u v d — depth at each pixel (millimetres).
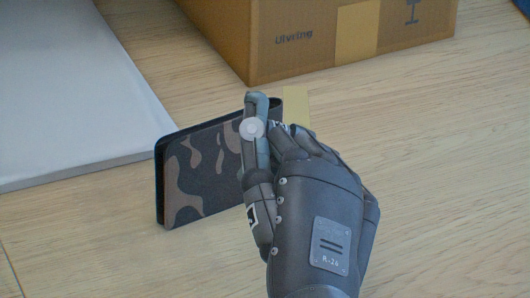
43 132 1356
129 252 1240
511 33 1543
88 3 1546
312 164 1093
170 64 1478
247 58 1428
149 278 1214
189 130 1228
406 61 1494
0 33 1493
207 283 1211
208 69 1472
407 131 1394
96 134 1355
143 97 1406
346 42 1470
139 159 1343
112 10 1560
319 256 1062
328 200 1085
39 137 1349
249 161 1110
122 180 1321
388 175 1337
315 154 1117
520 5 1580
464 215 1292
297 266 1056
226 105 1421
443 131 1395
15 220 1271
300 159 1095
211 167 1252
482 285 1217
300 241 1063
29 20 1515
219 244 1252
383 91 1448
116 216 1279
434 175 1339
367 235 1107
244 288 1207
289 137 1122
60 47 1475
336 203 1088
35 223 1268
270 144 1128
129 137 1353
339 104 1428
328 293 1036
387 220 1284
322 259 1062
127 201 1296
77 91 1412
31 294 1194
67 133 1355
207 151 1240
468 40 1530
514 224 1284
